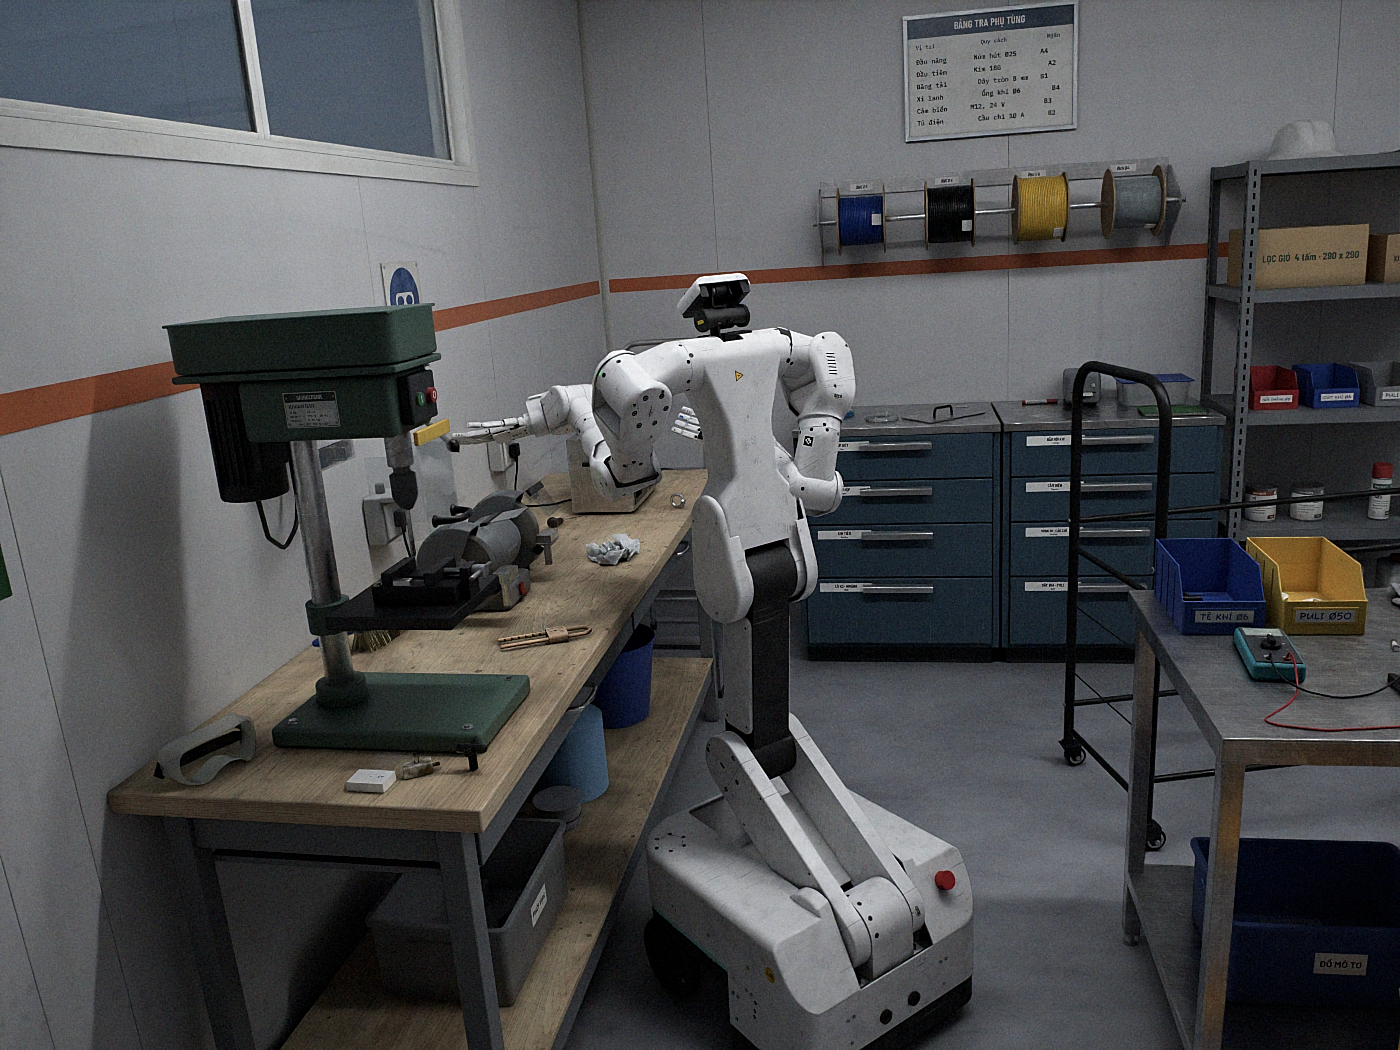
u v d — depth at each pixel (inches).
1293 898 84.88
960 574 153.95
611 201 168.88
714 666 144.41
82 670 61.42
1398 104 144.69
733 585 81.44
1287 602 76.87
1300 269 138.76
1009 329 162.52
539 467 141.48
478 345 121.54
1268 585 80.10
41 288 58.87
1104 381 161.86
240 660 76.46
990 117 154.62
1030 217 147.24
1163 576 84.18
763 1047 79.95
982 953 95.73
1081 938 96.66
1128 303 158.28
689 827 92.76
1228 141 150.02
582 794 104.66
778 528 84.58
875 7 154.22
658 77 162.56
